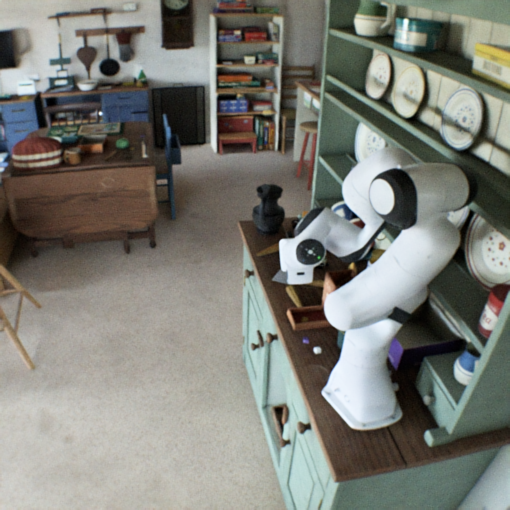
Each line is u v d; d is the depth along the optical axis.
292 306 1.620
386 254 0.993
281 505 1.836
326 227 1.224
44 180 2.984
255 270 1.821
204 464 2.006
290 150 5.341
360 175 1.000
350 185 1.037
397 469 1.093
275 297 1.661
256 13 4.504
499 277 1.129
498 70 0.871
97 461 1.988
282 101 5.370
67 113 4.881
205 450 2.071
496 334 0.932
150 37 4.709
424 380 1.252
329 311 1.077
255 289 1.988
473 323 1.058
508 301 0.889
